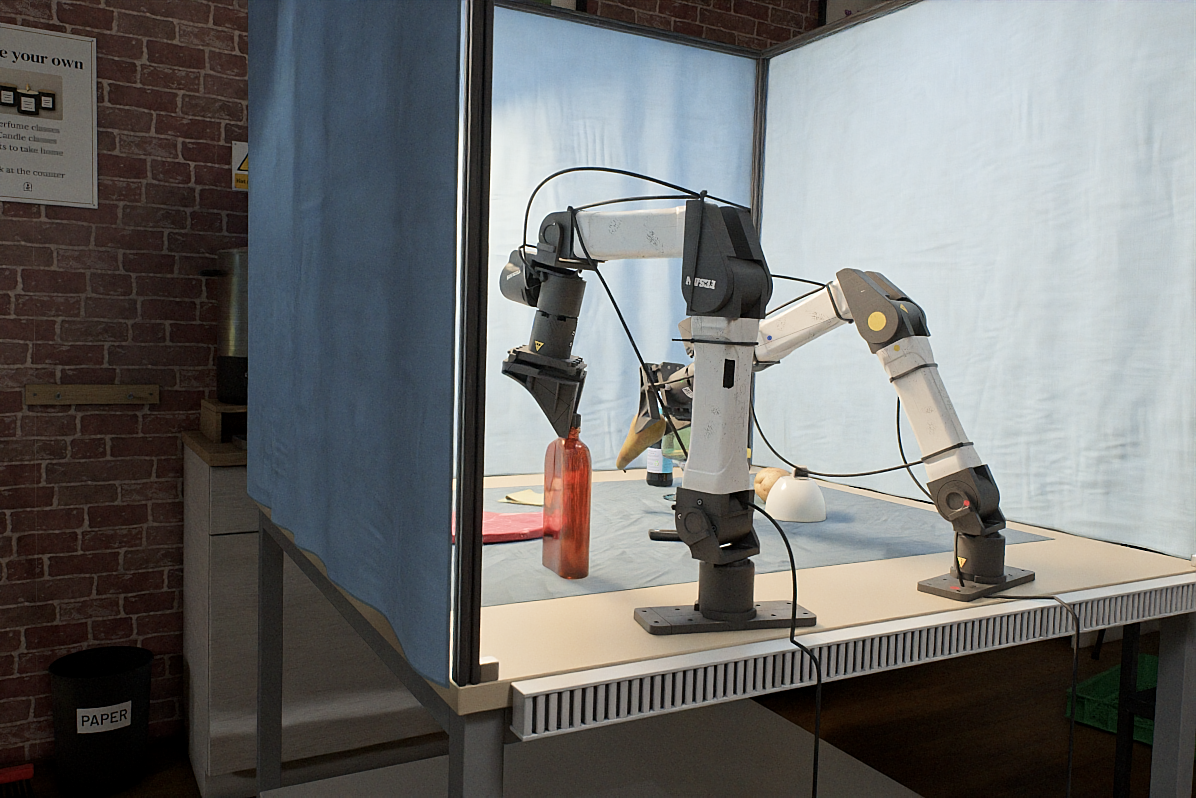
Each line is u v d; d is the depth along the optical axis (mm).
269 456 1646
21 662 2394
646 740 2131
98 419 2439
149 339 2485
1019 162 1730
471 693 856
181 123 2486
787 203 2296
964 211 1848
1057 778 2523
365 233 1077
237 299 2325
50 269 2363
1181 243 1486
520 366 1209
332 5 1177
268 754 1851
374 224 1055
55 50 2331
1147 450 1537
